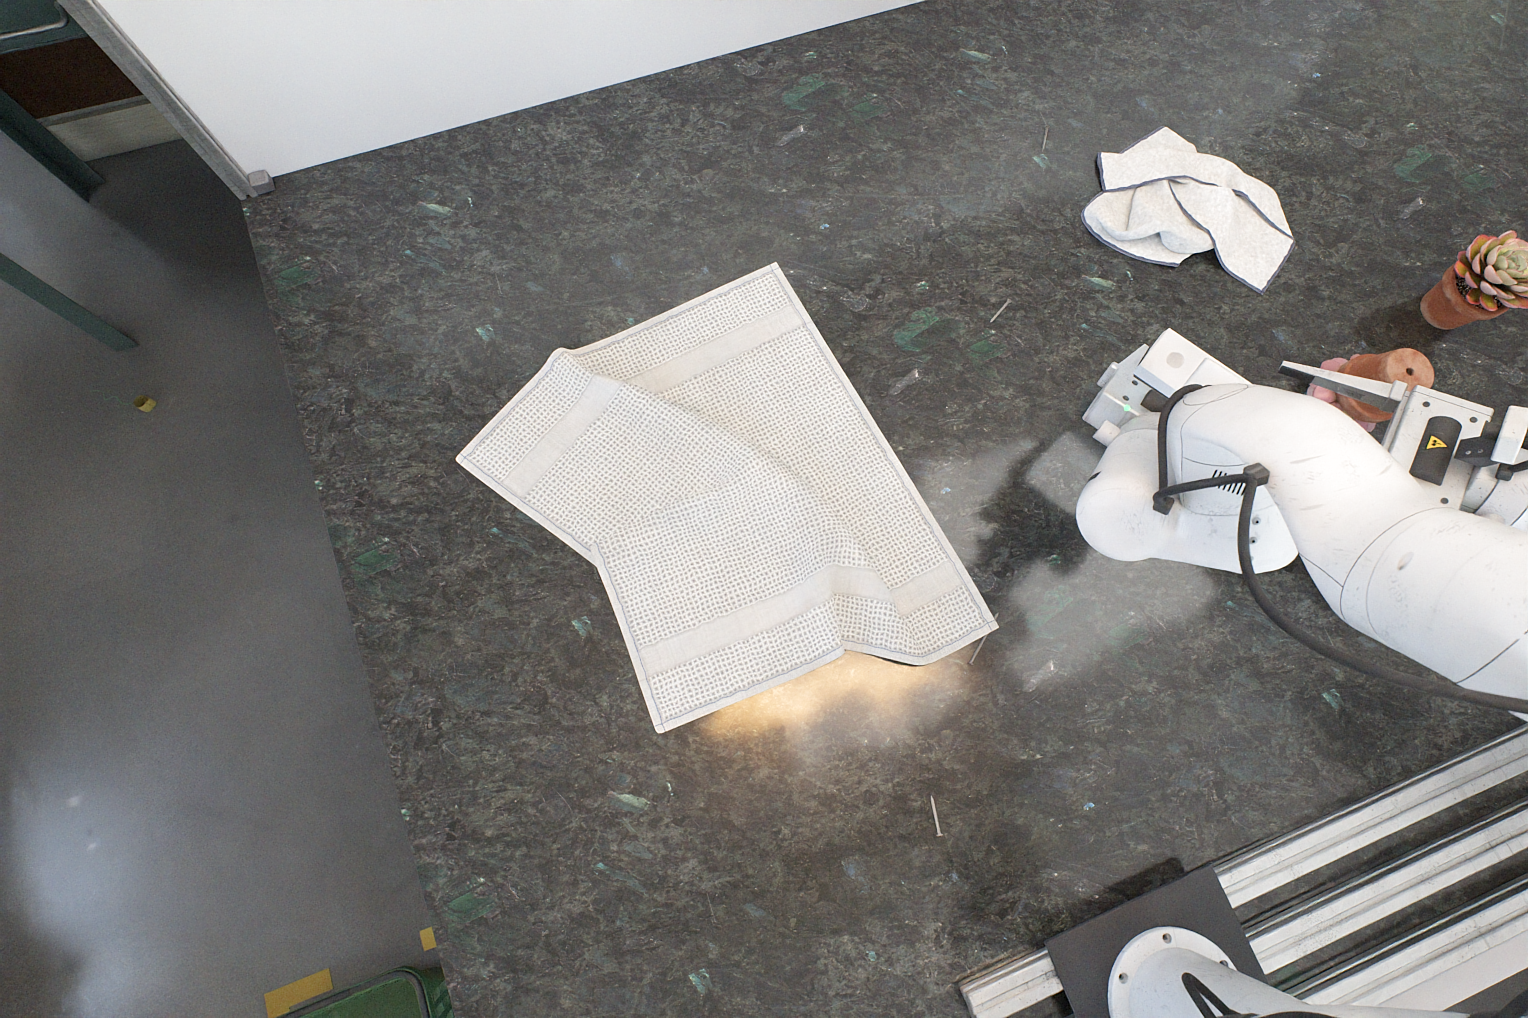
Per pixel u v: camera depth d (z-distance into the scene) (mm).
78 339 1859
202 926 1567
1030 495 966
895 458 965
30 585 1713
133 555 1740
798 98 1095
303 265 991
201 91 886
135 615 1709
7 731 1638
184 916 1570
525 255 1011
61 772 1624
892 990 820
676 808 853
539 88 1046
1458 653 427
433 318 982
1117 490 659
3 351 1842
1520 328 1065
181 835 1606
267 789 1635
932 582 928
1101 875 859
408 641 882
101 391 1828
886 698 895
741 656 895
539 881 828
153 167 1984
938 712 894
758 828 853
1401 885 850
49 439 1796
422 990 1352
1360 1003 814
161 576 1732
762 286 1014
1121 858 865
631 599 904
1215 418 587
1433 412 832
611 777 858
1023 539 951
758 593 914
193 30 825
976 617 920
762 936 826
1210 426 586
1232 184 1082
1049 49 1141
